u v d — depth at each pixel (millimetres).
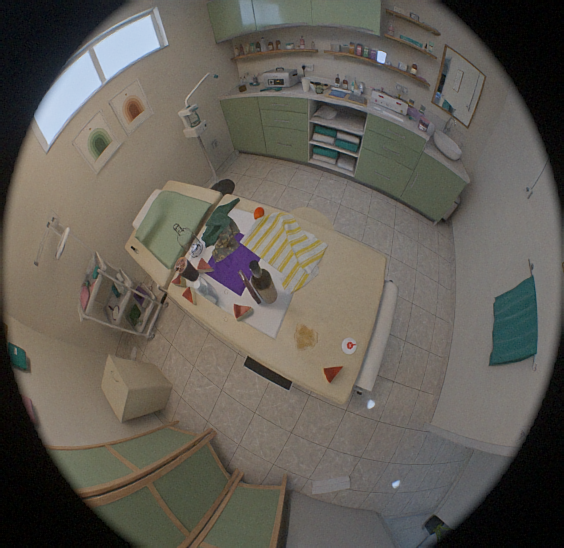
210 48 945
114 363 787
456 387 737
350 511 601
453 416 606
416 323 1239
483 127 519
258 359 673
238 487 721
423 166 1145
